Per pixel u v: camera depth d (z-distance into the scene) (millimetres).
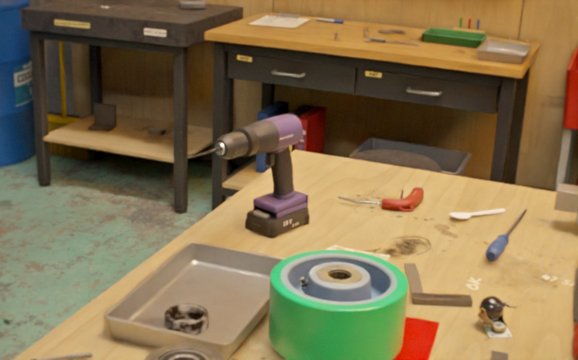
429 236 1709
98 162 4773
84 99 4879
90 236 3827
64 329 1303
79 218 4013
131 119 4645
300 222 1717
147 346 1270
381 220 1776
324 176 2015
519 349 1309
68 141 4238
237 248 1615
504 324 1354
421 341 1315
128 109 4794
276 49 3659
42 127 4264
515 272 1569
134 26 3856
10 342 2945
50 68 5098
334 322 1182
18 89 4586
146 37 3852
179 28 3779
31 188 4351
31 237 3784
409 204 1822
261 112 4034
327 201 1864
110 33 3912
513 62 3370
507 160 4013
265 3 4303
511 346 1317
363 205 1852
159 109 4721
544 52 3894
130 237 3838
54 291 3319
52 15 3995
